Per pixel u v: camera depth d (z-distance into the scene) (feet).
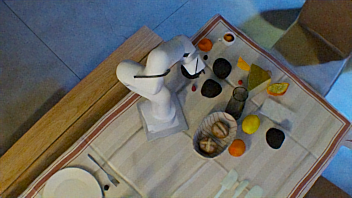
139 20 9.507
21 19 9.597
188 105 5.942
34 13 9.661
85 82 7.205
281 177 5.484
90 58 9.096
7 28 9.497
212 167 5.561
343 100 8.636
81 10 9.658
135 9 9.642
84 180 5.456
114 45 9.229
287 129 5.776
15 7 9.765
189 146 5.688
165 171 5.544
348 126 5.759
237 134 5.754
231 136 5.653
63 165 5.570
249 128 5.577
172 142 5.714
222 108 5.919
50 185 5.400
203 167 5.563
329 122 5.811
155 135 5.723
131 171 5.545
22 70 8.994
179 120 5.812
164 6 9.671
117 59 7.391
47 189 5.370
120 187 5.452
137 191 5.430
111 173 5.533
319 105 5.921
